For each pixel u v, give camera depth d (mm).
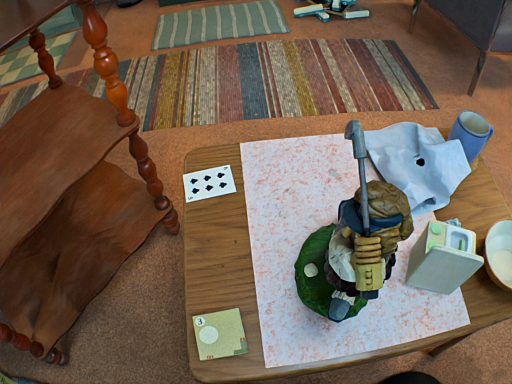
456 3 1423
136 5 2349
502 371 861
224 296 545
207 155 711
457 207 623
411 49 1856
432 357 926
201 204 644
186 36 1953
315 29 1967
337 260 351
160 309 1053
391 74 1692
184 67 1761
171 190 1312
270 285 552
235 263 577
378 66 1731
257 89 1624
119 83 692
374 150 678
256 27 1977
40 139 772
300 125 1484
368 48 1836
